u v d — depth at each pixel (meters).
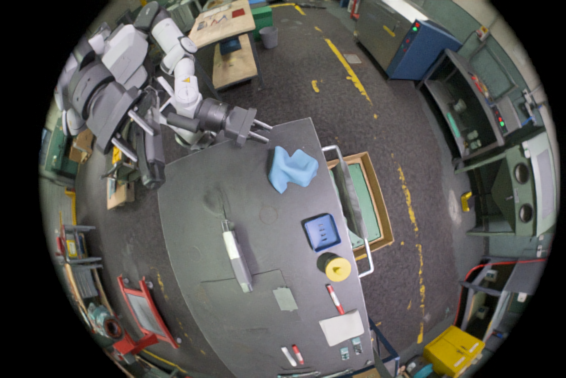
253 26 0.795
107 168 0.854
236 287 0.452
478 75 0.818
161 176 0.190
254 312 0.434
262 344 0.403
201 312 0.422
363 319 0.431
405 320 1.099
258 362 0.374
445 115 1.348
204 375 0.799
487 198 1.216
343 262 0.431
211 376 0.815
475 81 0.765
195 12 1.721
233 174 0.531
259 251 0.484
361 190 1.339
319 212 0.511
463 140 1.294
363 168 1.418
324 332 0.418
